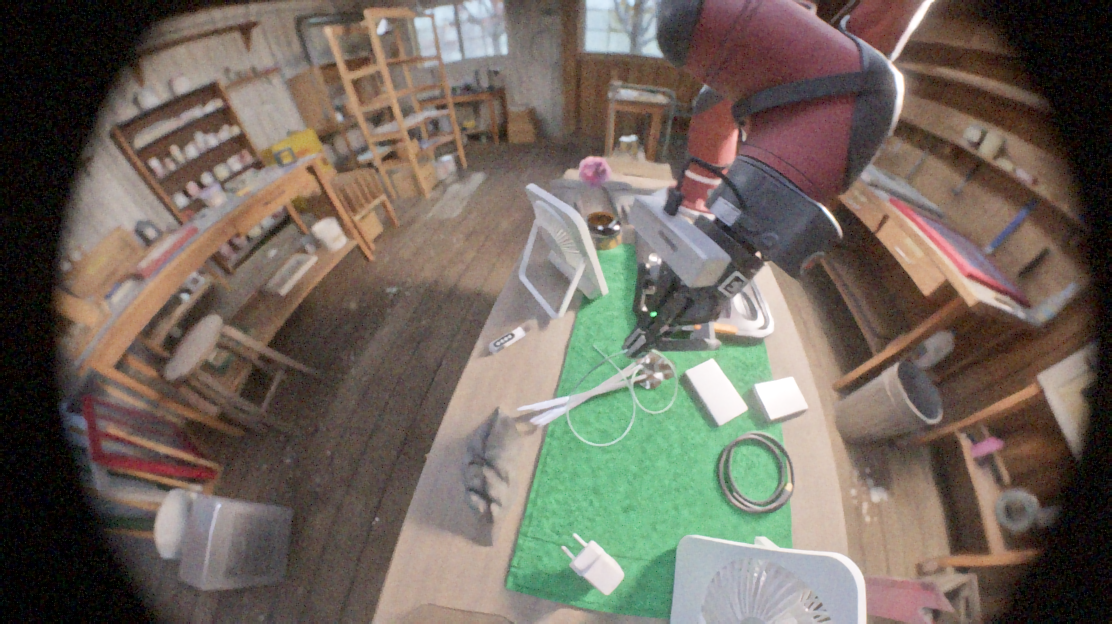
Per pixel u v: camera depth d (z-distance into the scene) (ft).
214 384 1.887
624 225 2.154
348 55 7.831
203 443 2.593
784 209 0.478
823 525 0.791
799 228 0.455
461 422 1.131
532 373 1.299
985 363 2.134
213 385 1.872
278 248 6.555
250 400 3.320
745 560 0.542
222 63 3.387
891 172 4.016
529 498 0.932
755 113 0.478
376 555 2.282
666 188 2.498
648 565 0.773
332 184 5.010
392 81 10.288
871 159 0.378
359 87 8.529
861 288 4.042
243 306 3.877
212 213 2.489
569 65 9.469
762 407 1.128
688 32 0.387
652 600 0.691
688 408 1.170
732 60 0.396
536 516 0.890
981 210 2.061
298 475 2.713
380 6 7.091
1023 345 1.493
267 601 1.541
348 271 5.575
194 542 1.065
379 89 8.686
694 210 2.261
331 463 2.915
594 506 0.917
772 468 0.969
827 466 0.952
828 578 0.331
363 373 3.874
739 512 0.870
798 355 1.358
